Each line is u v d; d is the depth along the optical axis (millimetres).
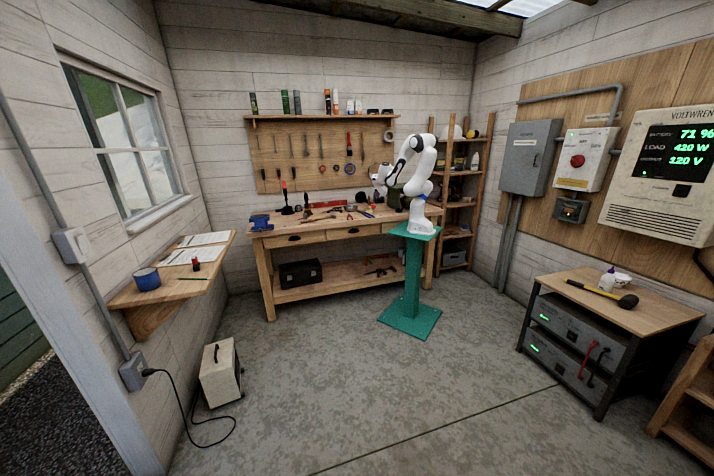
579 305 1535
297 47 2067
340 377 1690
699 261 1265
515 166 2084
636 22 1393
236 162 2234
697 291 1291
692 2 1204
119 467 1251
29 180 744
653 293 1432
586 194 1715
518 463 1216
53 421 1474
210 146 2136
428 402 1511
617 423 1370
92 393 959
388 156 2588
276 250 2622
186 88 1958
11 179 696
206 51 1915
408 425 1393
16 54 755
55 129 854
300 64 2114
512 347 1885
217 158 2181
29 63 792
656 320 1226
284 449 1301
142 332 1100
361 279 2417
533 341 1712
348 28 2122
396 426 1390
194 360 1660
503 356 1811
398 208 2303
